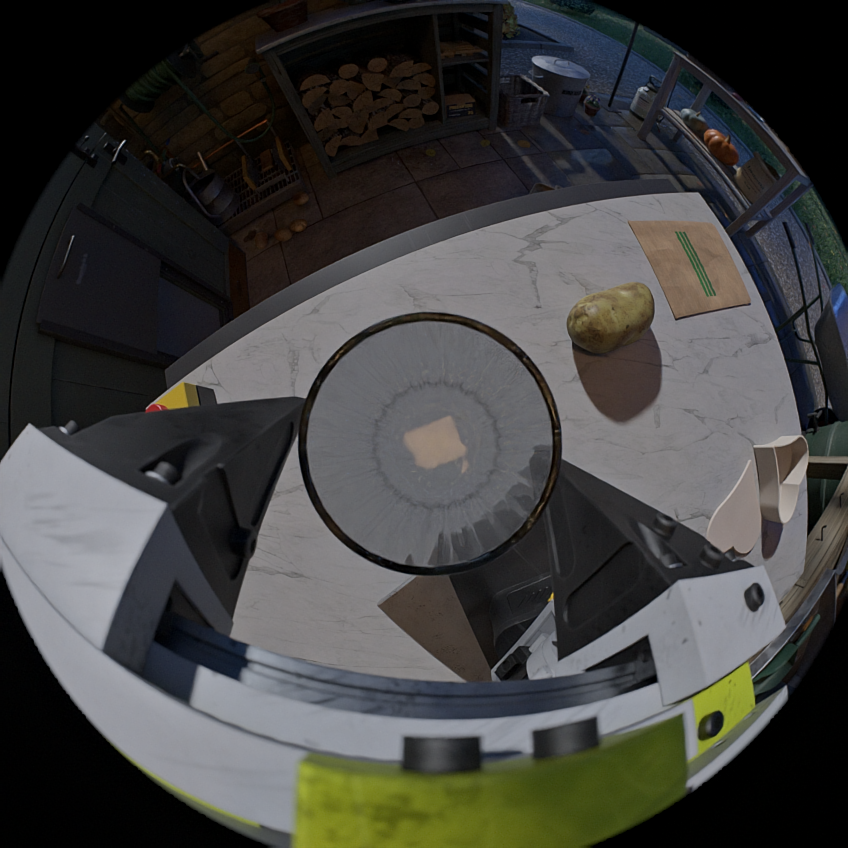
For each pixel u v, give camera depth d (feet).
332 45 2.239
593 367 0.965
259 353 1.057
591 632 0.178
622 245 0.974
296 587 1.005
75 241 1.014
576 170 3.915
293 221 3.993
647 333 0.954
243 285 4.006
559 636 0.210
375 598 0.982
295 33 1.264
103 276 1.427
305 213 4.213
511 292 0.998
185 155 3.061
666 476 0.924
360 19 1.362
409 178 4.108
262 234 4.024
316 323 1.044
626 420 0.948
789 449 0.848
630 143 3.862
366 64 2.407
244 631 1.014
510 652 0.656
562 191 1.012
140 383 1.940
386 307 1.027
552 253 0.994
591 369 0.965
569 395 0.968
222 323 3.431
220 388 1.065
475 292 1.007
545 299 0.988
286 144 3.984
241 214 3.939
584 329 0.846
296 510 1.017
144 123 1.774
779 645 0.675
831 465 1.387
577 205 0.995
